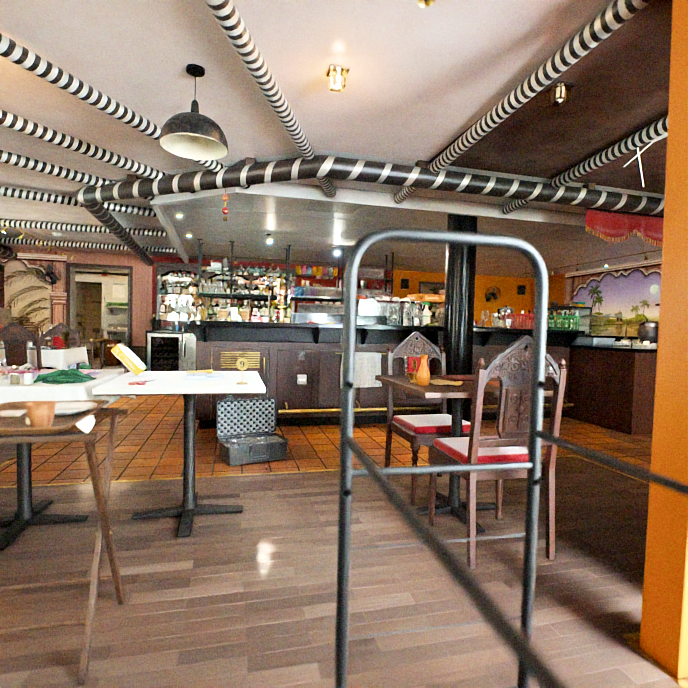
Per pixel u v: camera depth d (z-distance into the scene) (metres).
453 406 2.512
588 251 6.814
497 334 5.143
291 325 4.325
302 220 5.302
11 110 2.663
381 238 0.983
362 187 4.006
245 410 3.601
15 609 1.574
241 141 3.062
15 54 1.967
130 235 6.041
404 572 1.893
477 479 1.994
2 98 2.519
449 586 1.794
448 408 4.512
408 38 1.930
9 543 2.019
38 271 7.917
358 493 2.792
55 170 3.531
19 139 3.092
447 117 2.644
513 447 2.190
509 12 1.752
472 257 4.435
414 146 3.078
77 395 1.916
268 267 8.907
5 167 3.666
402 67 2.148
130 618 1.547
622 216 3.903
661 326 1.397
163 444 3.819
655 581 1.401
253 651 1.406
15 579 1.758
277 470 3.203
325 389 4.662
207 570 1.869
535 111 2.541
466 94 2.379
